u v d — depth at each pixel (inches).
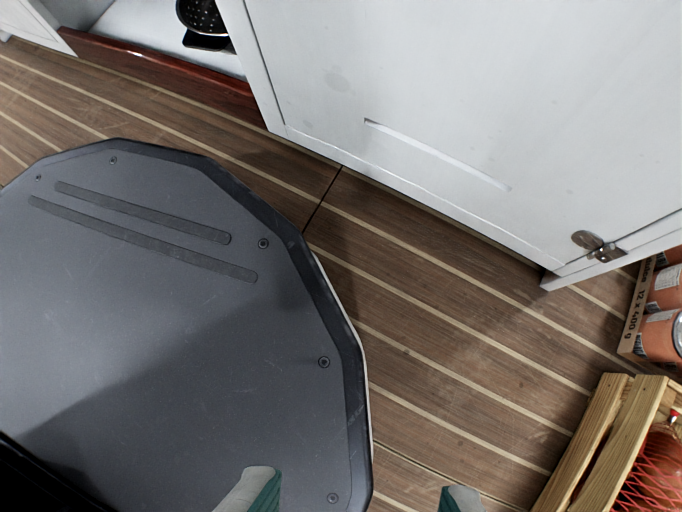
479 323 20.08
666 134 7.03
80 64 27.11
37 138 25.71
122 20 23.24
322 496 9.54
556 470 17.23
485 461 18.38
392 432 19.18
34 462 9.98
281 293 10.89
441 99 11.12
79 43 20.91
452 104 11.06
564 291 20.03
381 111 13.47
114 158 12.41
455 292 20.56
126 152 12.44
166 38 22.18
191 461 9.99
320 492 9.57
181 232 11.56
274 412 10.16
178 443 10.13
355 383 10.21
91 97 25.97
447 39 8.76
